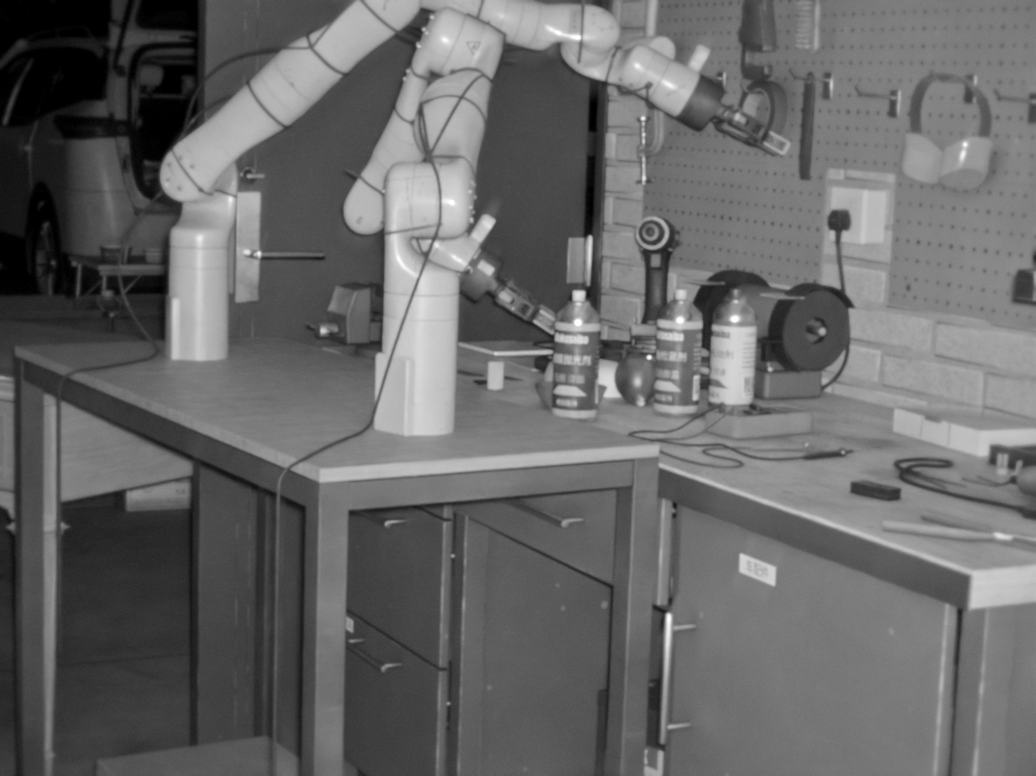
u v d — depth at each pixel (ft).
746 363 9.649
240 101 9.694
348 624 11.597
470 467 7.556
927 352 9.960
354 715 11.570
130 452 12.591
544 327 9.779
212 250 9.947
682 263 11.850
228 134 9.726
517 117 12.609
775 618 7.653
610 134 12.715
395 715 11.025
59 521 9.476
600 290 12.912
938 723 6.791
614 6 12.617
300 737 12.494
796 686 7.542
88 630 15.825
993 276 9.365
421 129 8.219
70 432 12.124
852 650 7.216
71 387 9.574
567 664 10.725
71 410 12.112
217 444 8.052
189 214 10.090
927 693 6.836
